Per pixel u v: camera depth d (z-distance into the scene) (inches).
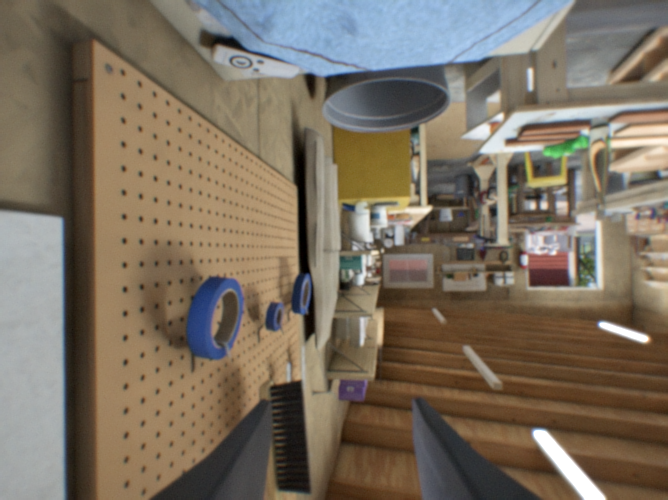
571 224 208.12
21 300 10.70
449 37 20.43
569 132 47.79
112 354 13.58
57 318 11.86
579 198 330.54
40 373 11.25
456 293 306.38
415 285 311.20
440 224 308.82
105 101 13.44
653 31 77.14
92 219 12.89
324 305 50.38
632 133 48.25
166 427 16.81
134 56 16.40
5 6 10.81
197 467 2.59
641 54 80.01
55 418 11.73
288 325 37.97
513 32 20.11
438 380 133.77
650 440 101.62
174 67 19.54
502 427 104.46
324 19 18.69
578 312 291.73
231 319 20.41
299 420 25.16
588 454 82.66
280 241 35.57
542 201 347.35
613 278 287.99
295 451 25.39
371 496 65.90
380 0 16.30
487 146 55.78
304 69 24.09
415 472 80.16
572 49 83.63
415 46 21.37
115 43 15.25
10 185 10.87
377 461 83.38
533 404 122.84
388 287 314.71
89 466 12.84
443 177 226.98
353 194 78.65
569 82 100.16
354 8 16.29
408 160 76.90
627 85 43.90
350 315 63.55
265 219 31.22
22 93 11.28
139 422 14.99
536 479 80.58
